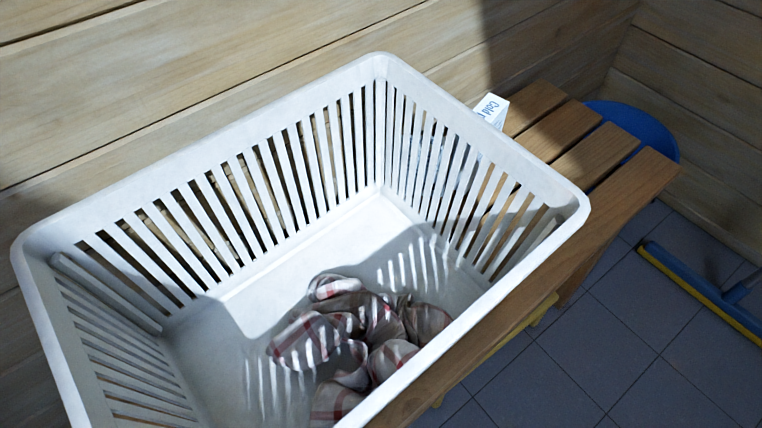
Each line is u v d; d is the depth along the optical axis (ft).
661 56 3.486
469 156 1.647
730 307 3.327
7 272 1.524
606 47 3.549
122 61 1.323
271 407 1.681
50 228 1.311
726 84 3.224
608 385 3.151
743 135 3.298
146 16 1.287
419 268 2.026
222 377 1.746
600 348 3.307
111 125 1.424
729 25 3.041
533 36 2.729
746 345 3.315
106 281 1.524
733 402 3.083
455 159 1.715
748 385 3.149
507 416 3.038
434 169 1.846
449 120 1.648
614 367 3.225
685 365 3.230
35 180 1.393
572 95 3.734
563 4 2.713
